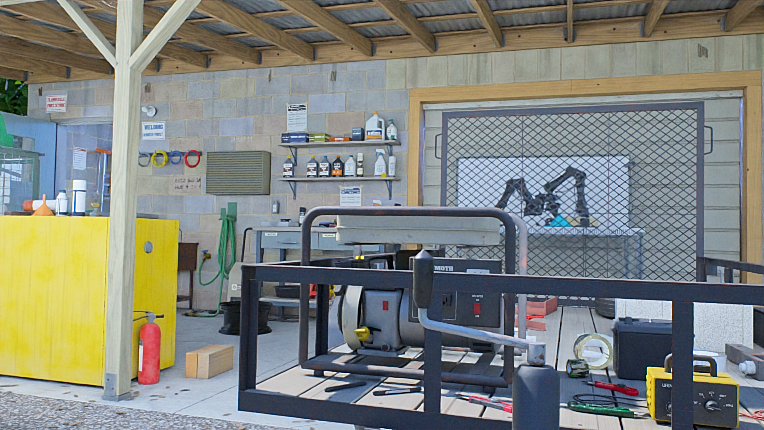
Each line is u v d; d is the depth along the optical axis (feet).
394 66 19.286
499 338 2.509
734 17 15.435
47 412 9.002
